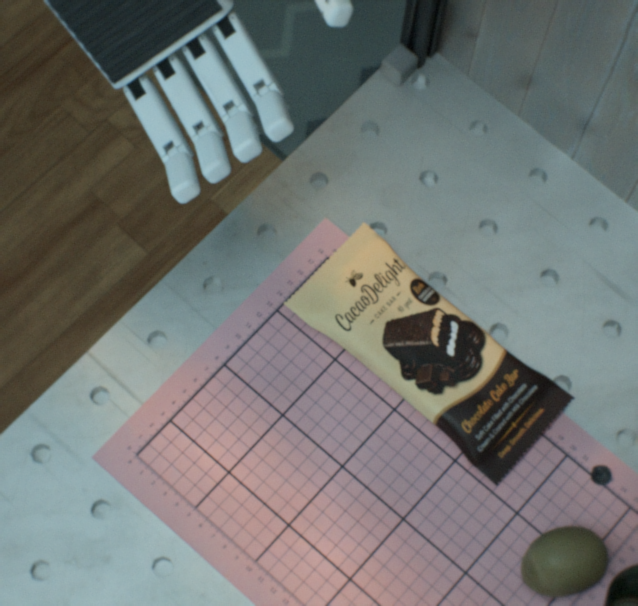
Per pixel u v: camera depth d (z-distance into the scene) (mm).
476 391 956
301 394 977
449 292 1007
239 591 936
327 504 953
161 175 1841
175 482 955
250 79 818
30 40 1897
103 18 809
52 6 804
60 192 1829
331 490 956
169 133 830
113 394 976
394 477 960
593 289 1011
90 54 819
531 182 1036
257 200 1025
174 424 967
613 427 979
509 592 938
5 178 1833
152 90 837
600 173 1028
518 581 941
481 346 965
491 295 1007
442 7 1003
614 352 996
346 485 958
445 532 950
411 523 951
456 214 1026
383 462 963
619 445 975
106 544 943
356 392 978
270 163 1851
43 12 1911
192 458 960
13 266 1795
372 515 952
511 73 1014
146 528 947
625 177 1008
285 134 797
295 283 1002
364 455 965
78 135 1855
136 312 995
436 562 943
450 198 1030
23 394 1743
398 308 972
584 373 991
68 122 1861
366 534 948
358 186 1031
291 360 984
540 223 1026
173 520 947
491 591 938
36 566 949
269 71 821
